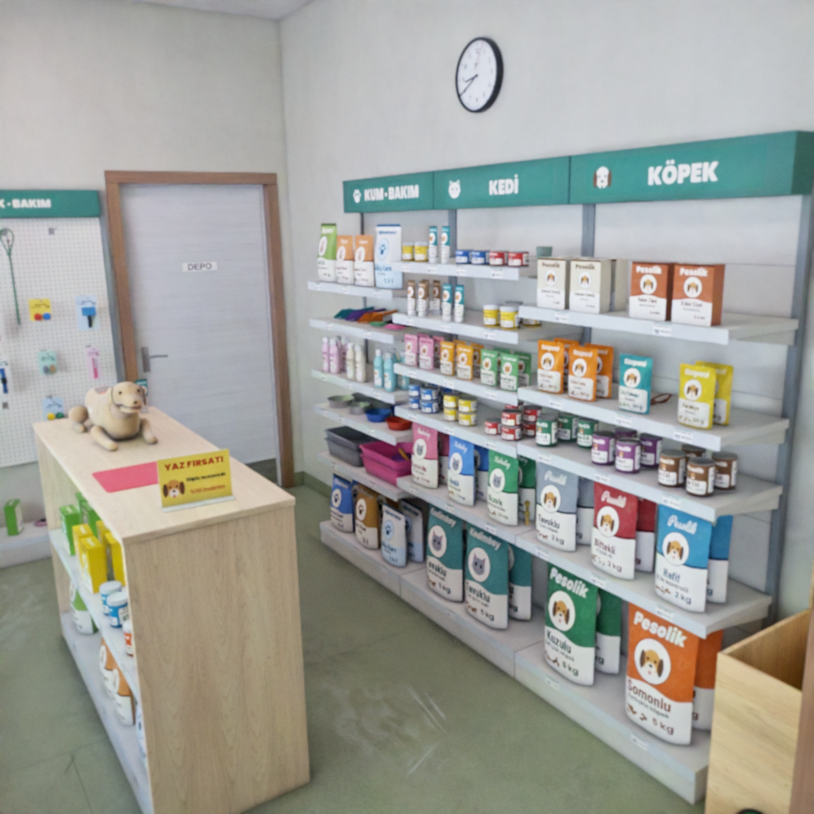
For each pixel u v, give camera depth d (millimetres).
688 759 2465
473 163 3450
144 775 2445
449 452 3524
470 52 3325
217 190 4866
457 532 3429
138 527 2129
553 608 2911
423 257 3289
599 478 2563
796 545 2418
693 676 2463
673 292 2282
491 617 3257
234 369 5145
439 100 3587
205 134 4687
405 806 2456
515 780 2559
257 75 4794
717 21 2384
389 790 2526
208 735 2327
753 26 2291
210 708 2314
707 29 2415
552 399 2696
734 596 2466
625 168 2580
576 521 2864
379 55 3943
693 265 2170
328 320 4100
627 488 2467
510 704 2960
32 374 4373
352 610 3702
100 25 4268
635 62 2656
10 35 4047
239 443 5262
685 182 2397
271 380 5307
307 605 3760
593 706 2750
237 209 4958
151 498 2354
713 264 2118
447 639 3428
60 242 4328
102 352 4559
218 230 4915
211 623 2264
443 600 3529
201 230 4856
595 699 2781
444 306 3190
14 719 2934
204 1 4372
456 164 3551
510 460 3033
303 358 5222
